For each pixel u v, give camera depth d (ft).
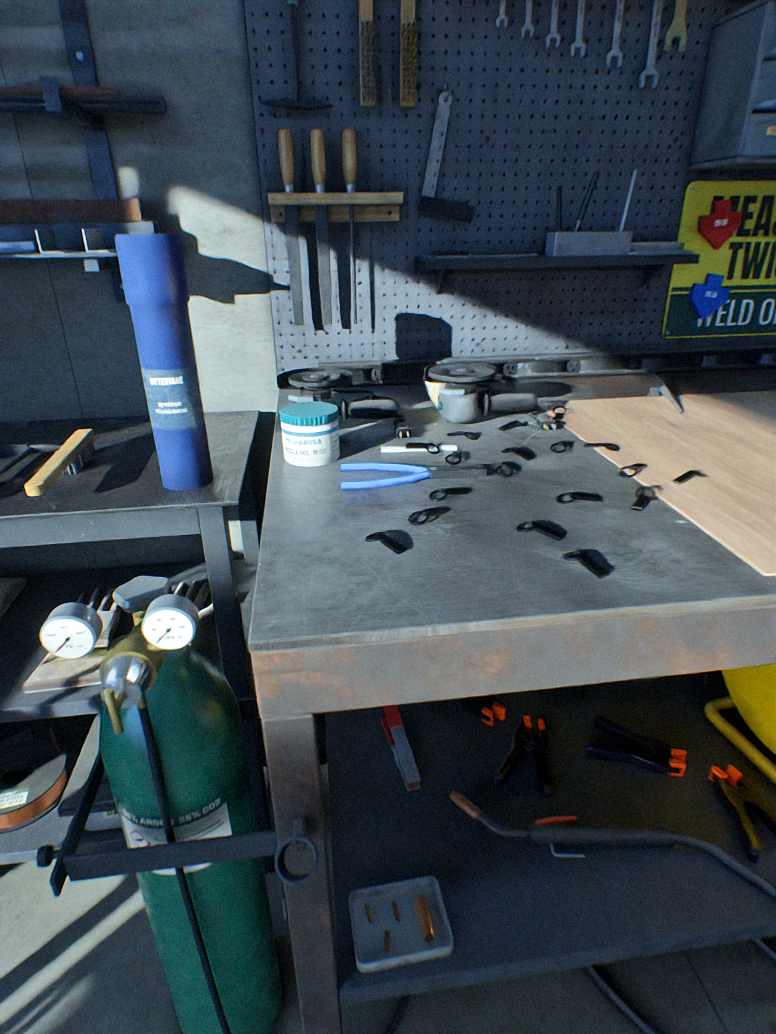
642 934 2.717
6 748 4.536
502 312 4.523
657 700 4.049
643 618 1.897
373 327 4.443
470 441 3.324
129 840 2.662
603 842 3.048
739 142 3.768
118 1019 3.570
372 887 2.853
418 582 2.014
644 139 4.163
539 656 1.903
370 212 4.076
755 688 3.581
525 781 3.473
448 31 3.760
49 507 3.000
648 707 3.991
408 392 4.325
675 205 4.371
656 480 2.768
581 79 3.964
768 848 3.083
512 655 1.887
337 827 3.221
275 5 3.594
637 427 3.492
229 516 4.981
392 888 2.875
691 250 4.178
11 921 4.086
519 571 2.070
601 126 4.094
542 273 4.444
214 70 3.737
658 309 4.673
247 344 4.437
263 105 3.791
